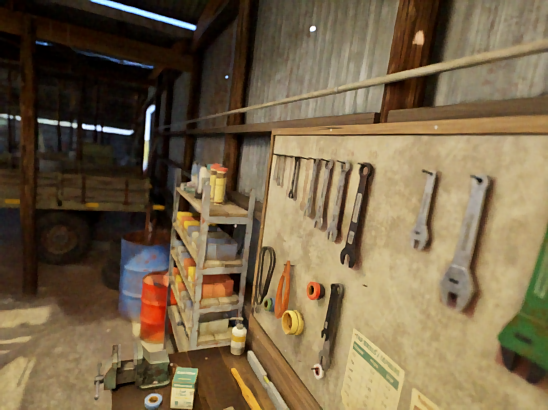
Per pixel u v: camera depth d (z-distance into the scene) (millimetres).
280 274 1497
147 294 3070
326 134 1196
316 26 1648
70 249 4637
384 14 1204
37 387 2429
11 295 3674
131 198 4731
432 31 948
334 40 1483
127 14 3454
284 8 1966
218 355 1686
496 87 840
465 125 714
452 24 952
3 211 7057
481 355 671
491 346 654
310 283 1187
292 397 1345
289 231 1437
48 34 3287
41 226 4415
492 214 663
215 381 1495
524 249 609
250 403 1342
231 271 1879
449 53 961
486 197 675
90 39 3443
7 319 3218
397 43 968
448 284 715
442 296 727
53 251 4563
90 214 5940
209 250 1863
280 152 1552
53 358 2755
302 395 1276
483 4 876
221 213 1791
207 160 3538
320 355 1135
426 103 1040
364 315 987
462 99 917
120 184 4632
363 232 1007
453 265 707
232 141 2501
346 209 1086
